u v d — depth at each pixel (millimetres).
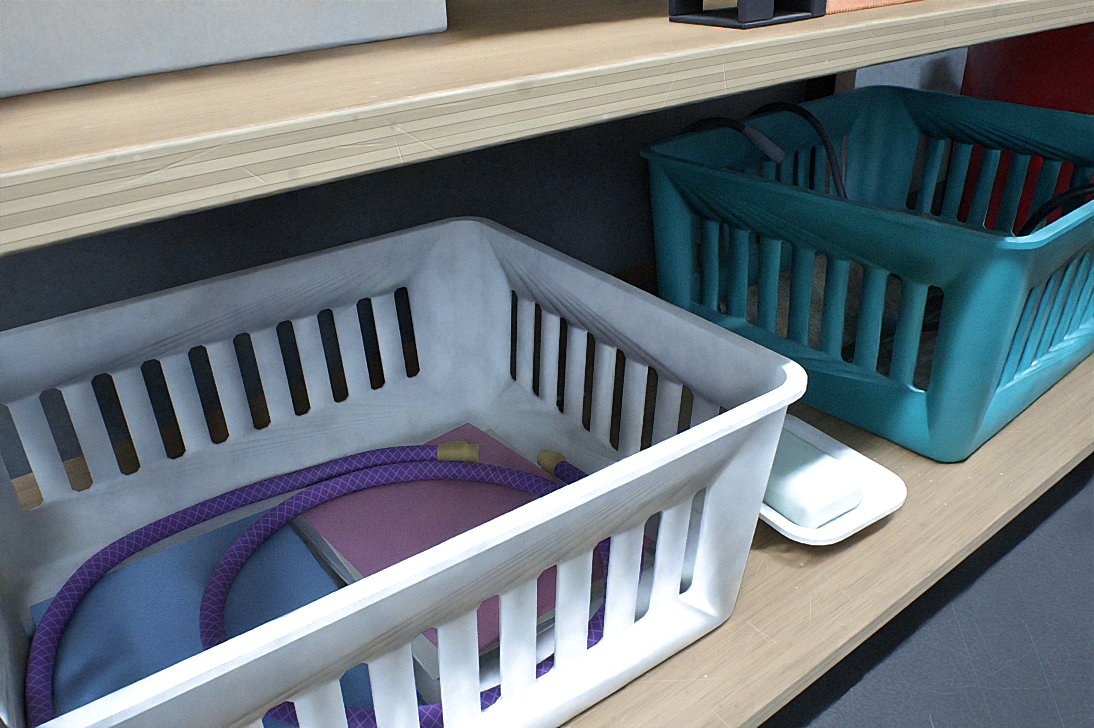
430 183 754
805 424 594
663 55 225
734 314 673
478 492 546
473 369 645
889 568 497
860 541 518
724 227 780
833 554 509
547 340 562
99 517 520
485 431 614
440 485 553
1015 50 966
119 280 622
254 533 501
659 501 366
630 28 269
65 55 208
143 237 622
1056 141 768
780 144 796
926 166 867
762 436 393
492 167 788
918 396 572
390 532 514
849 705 557
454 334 630
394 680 315
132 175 156
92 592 477
